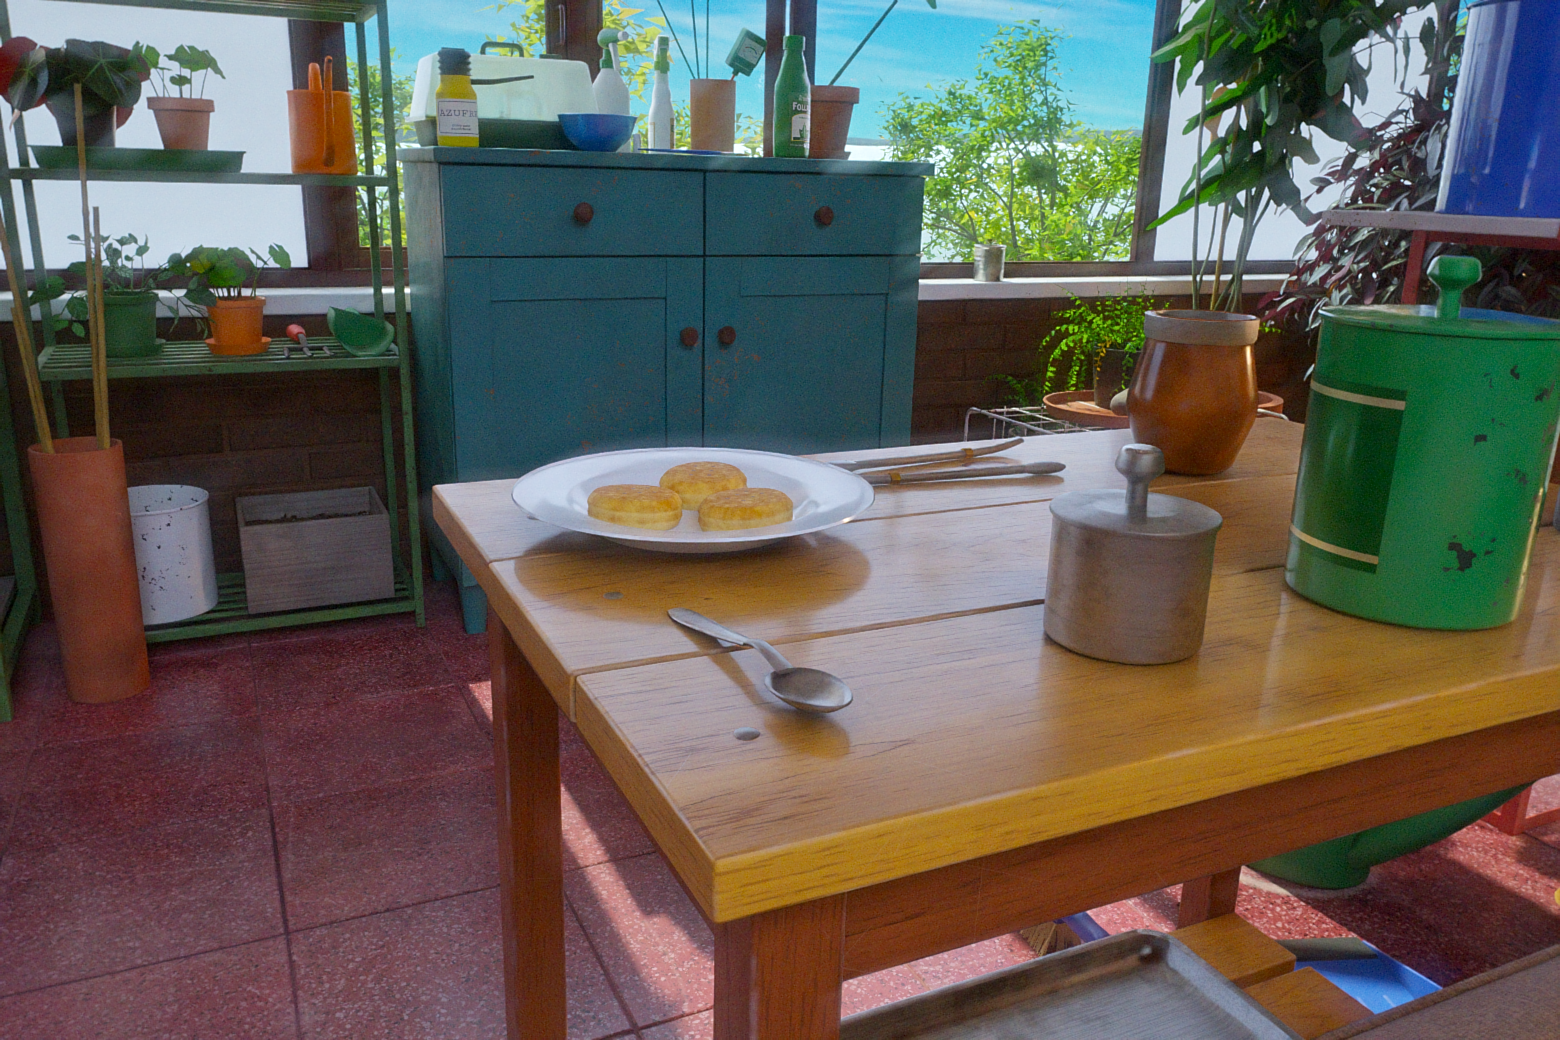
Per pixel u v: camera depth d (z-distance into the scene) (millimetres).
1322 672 469
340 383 2381
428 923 1356
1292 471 801
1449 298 519
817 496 643
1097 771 386
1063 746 402
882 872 357
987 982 911
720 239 2170
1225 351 747
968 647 484
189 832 1526
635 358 2168
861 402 2395
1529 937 1385
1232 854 474
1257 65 2835
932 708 428
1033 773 383
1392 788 509
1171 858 459
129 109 2035
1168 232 3325
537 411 2117
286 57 2299
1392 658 485
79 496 1786
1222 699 442
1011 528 651
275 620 2108
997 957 1323
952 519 666
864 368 2378
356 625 2224
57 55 1864
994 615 521
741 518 594
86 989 1234
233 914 1362
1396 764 505
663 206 2108
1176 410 755
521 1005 763
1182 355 753
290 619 2119
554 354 2103
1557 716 549
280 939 1321
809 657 470
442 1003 1227
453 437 2077
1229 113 3307
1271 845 484
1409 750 507
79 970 1262
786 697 412
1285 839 486
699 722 412
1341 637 506
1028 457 821
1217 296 2998
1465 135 1449
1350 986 1284
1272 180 2893
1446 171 1487
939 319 2935
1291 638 503
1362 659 483
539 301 2067
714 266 2178
